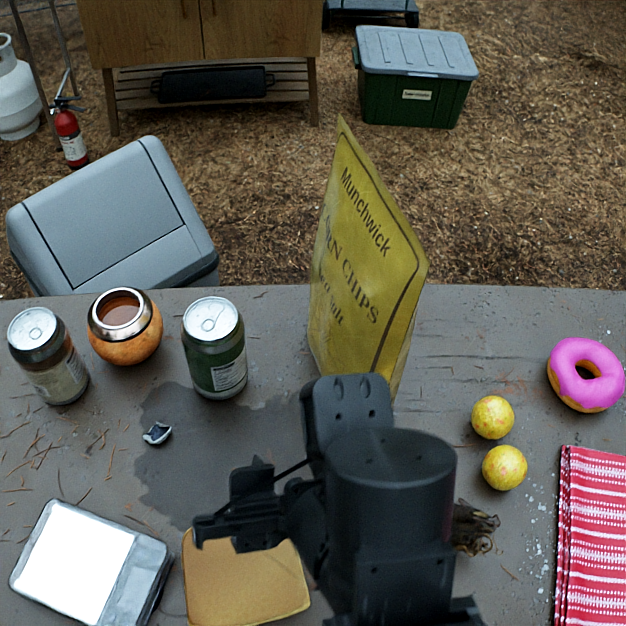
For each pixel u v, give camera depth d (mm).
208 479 652
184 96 2278
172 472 656
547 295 758
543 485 642
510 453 607
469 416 681
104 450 668
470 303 751
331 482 272
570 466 628
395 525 258
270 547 397
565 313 745
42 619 587
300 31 1876
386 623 271
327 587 318
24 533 627
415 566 258
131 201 1109
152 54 1939
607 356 672
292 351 721
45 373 618
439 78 2130
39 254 1056
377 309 491
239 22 1839
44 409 692
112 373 712
